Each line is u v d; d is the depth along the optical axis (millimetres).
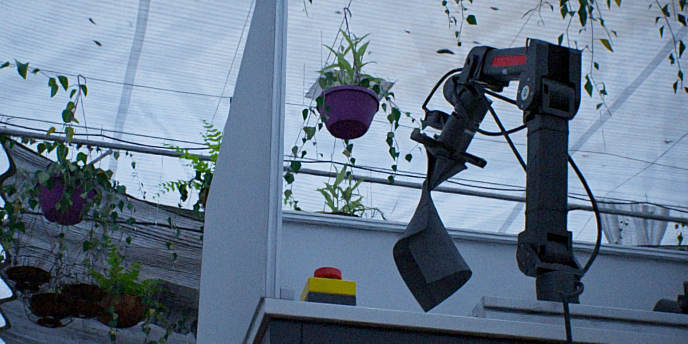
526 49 1841
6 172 6250
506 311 1598
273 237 1573
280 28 1750
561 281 1663
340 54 4261
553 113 1781
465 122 2058
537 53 1803
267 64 1733
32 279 5419
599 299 2756
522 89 1821
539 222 1725
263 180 1627
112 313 5989
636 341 1589
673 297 2795
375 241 2724
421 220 2048
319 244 2694
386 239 2732
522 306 1598
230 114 2284
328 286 1587
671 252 2835
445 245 2028
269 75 1698
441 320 1552
